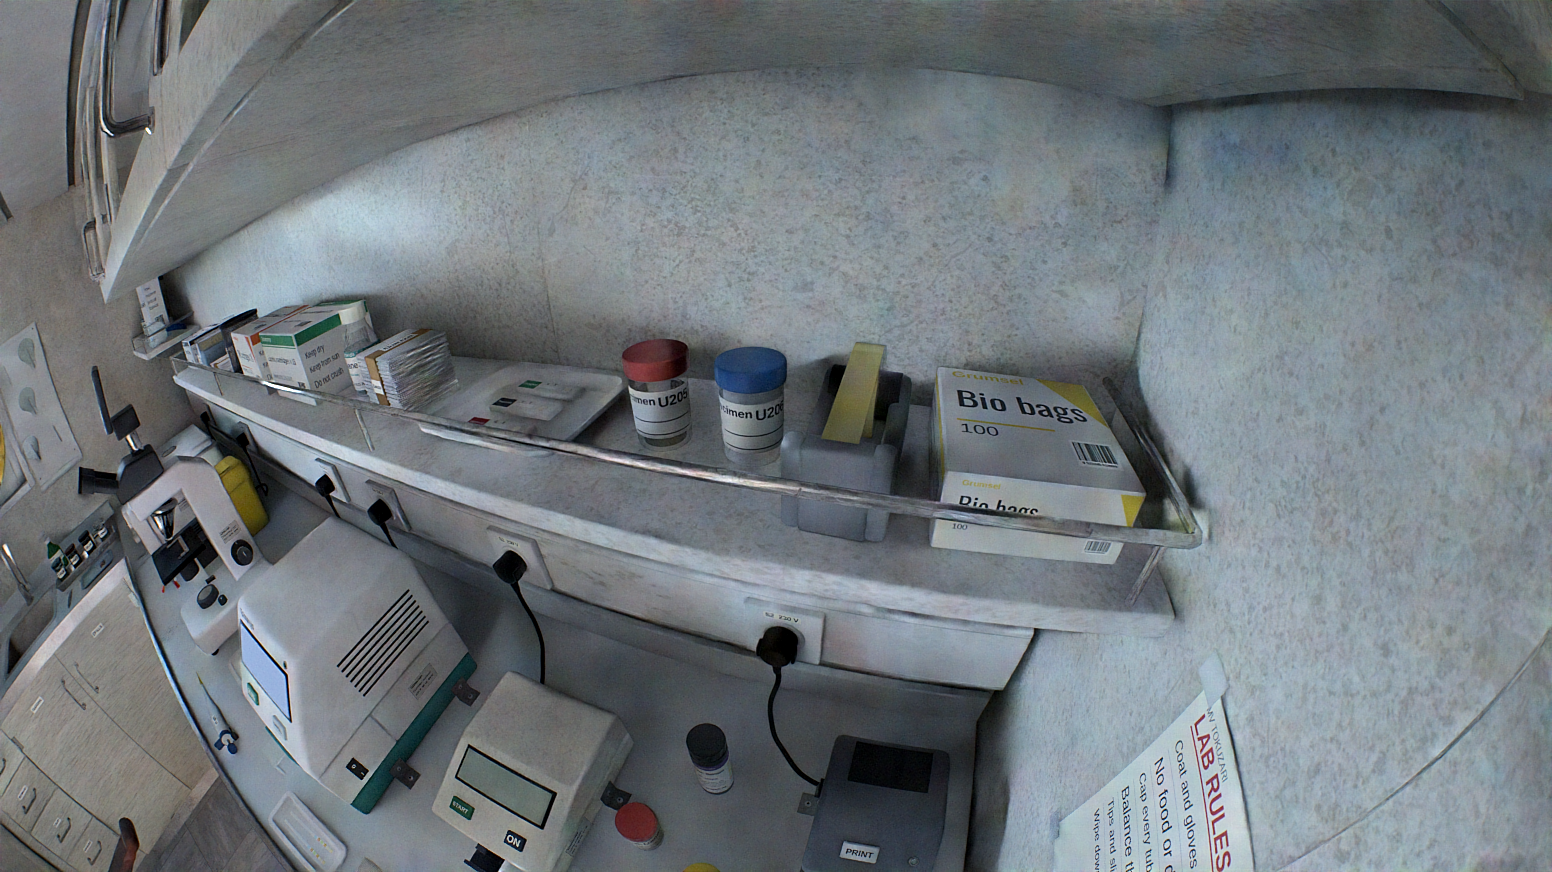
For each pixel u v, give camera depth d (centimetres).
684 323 43.9
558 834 39.2
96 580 51.7
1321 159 10.7
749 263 39.6
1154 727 20.4
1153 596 21.5
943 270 35.5
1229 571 17.8
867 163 33.1
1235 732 13.6
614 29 17.6
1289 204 13.6
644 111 35.1
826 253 37.4
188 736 72.3
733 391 30.1
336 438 36.9
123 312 77.4
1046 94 26.7
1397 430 8.1
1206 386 22.3
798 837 46.2
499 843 37.8
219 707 43.9
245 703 46.9
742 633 55.0
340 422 39.6
